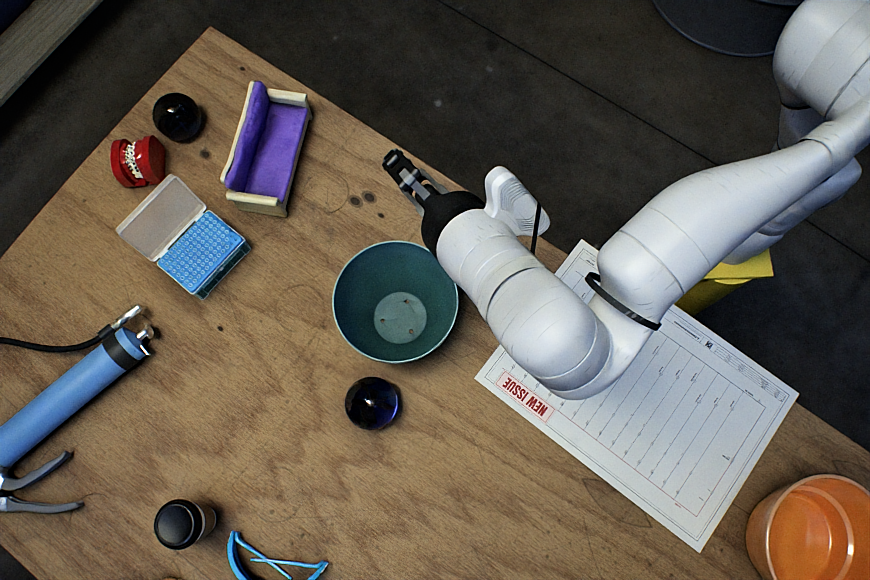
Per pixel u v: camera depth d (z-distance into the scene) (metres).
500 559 0.919
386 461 0.956
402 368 0.995
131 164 1.034
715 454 0.959
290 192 1.078
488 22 2.122
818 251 1.901
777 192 0.445
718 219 0.449
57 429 0.966
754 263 1.103
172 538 0.826
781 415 0.975
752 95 2.050
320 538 0.926
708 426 0.971
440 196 0.630
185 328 1.012
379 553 0.920
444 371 0.994
